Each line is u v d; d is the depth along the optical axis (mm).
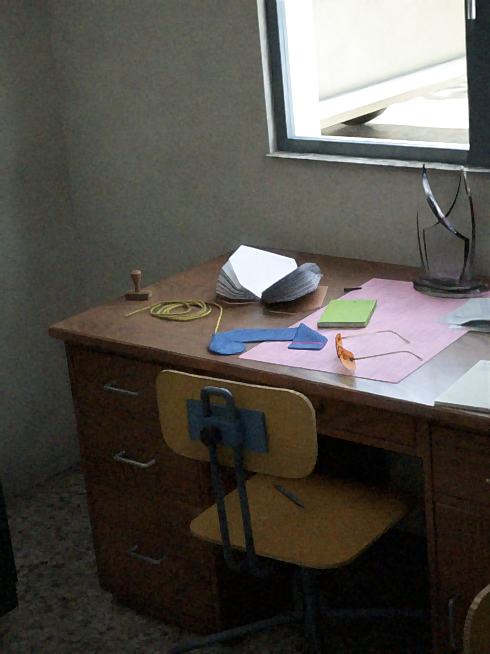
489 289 2910
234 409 2304
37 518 3705
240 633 2681
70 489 3866
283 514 2615
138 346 2772
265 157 3341
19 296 3767
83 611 3200
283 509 2635
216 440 2299
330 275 3123
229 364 2613
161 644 3028
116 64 3581
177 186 3575
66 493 3843
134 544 3035
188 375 2374
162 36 3440
